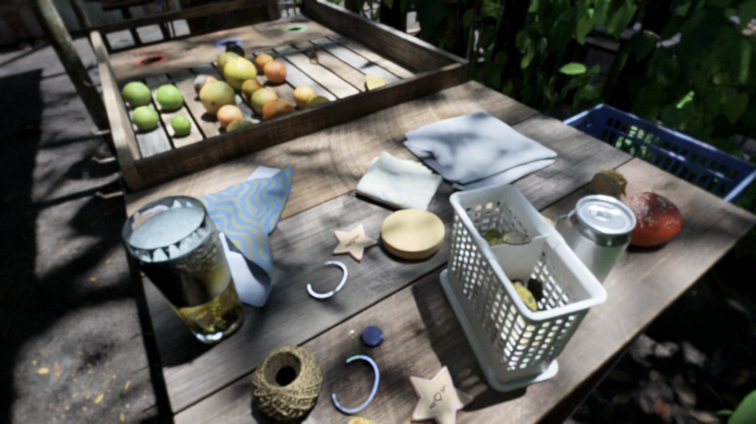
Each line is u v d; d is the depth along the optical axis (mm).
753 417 597
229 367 421
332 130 804
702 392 1165
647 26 1498
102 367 1288
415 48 1061
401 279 506
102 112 1804
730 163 1019
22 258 1678
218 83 880
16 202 1981
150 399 1204
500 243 414
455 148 716
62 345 1353
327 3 1396
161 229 357
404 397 391
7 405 1196
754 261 1548
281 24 1477
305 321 463
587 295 325
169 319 469
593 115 1244
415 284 498
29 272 1615
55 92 3040
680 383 1190
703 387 1179
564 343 356
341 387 401
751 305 1391
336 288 498
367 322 458
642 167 675
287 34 1381
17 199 2001
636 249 531
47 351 1336
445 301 477
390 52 1170
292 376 411
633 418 1121
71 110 2781
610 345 426
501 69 1944
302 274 517
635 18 1953
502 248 360
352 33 1317
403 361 420
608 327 443
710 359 1244
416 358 422
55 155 2319
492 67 1961
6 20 3867
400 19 2885
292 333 451
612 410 1141
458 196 415
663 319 1364
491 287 369
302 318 466
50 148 2383
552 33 2063
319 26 1442
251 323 462
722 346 1278
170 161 673
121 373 1271
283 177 664
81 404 1196
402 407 384
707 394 1157
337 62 1163
